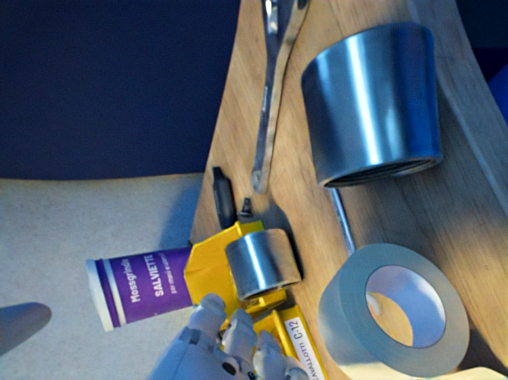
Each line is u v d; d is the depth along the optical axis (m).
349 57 0.152
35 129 0.630
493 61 0.927
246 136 0.399
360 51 0.151
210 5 0.533
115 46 0.543
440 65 0.187
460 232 0.195
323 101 0.164
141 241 0.833
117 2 0.505
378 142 0.156
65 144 0.668
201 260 0.490
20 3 0.499
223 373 0.109
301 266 0.362
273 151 0.354
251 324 0.190
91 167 0.739
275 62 0.292
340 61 0.154
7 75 0.557
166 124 0.700
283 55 0.287
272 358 0.170
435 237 0.210
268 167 0.365
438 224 0.206
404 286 0.213
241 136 0.411
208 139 0.787
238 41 0.361
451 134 0.186
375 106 0.154
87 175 0.757
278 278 0.326
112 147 0.707
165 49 0.564
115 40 0.537
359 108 0.155
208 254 0.473
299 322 0.381
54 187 0.793
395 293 0.221
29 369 0.673
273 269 0.326
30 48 0.532
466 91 0.190
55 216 0.774
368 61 0.151
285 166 0.341
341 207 0.278
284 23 0.267
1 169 0.692
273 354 0.179
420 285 0.206
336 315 0.176
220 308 0.178
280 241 0.338
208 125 0.746
